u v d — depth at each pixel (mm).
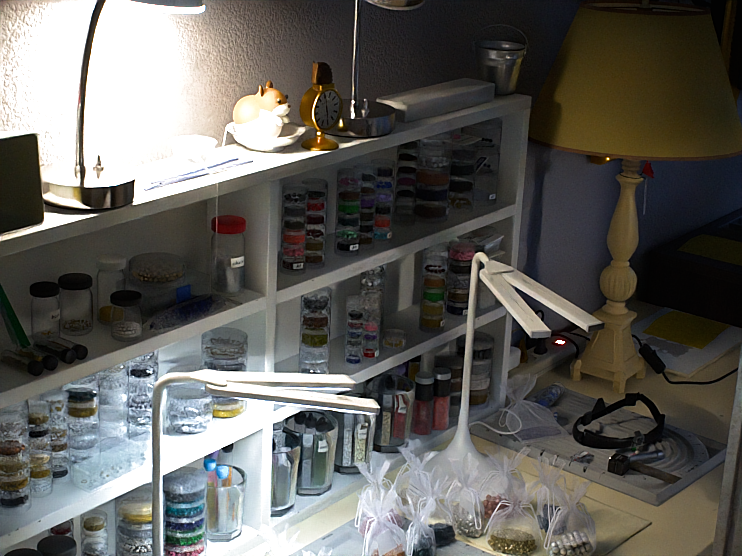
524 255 2568
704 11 2272
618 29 2244
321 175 2025
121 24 1691
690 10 2389
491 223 2292
